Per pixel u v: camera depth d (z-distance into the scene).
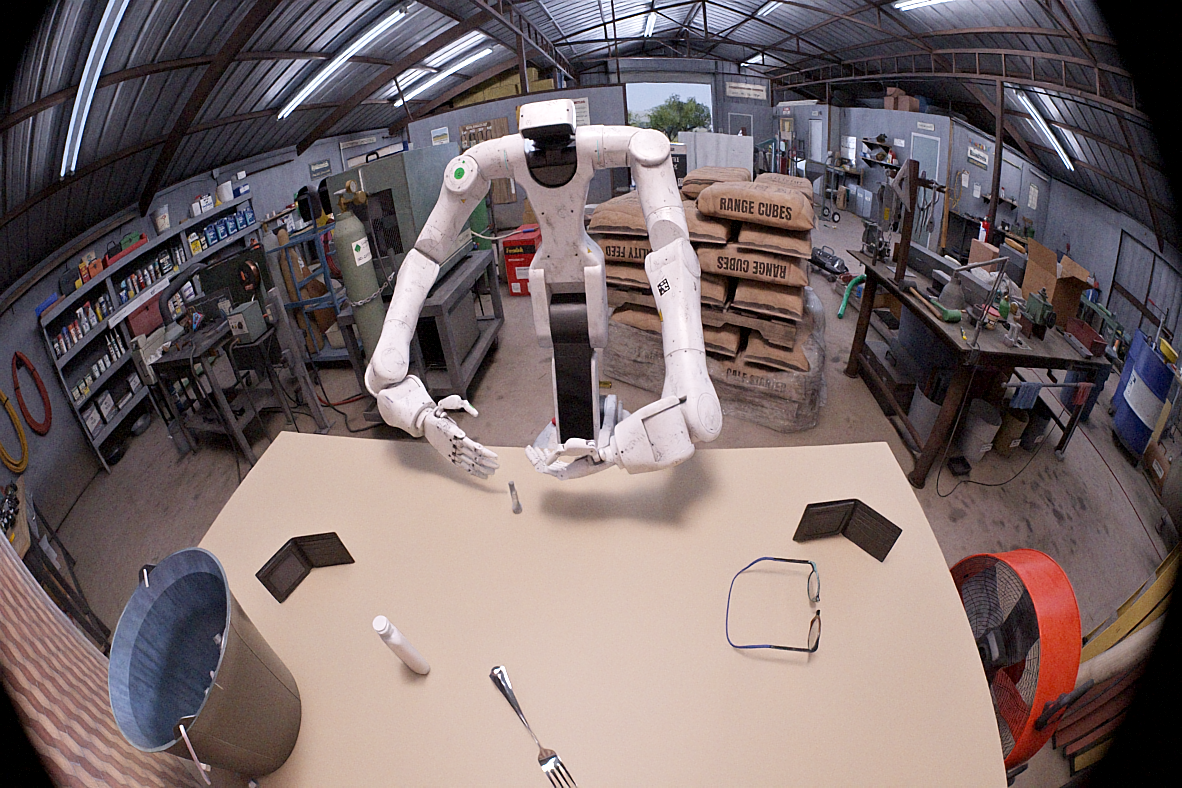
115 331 2.199
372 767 0.358
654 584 0.595
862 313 2.105
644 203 0.812
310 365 3.268
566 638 0.536
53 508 1.269
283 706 0.360
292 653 0.487
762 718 0.389
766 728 0.376
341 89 4.632
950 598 0.414
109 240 2.112
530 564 0.650
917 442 1.535
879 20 3.137
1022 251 1.374
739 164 4.541
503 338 3.190
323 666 0.478
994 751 0.166
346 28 2.997
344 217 1.610
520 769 0.378
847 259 4.364
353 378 2.954
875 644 0.416
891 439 1.805
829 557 0.566
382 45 3.968
